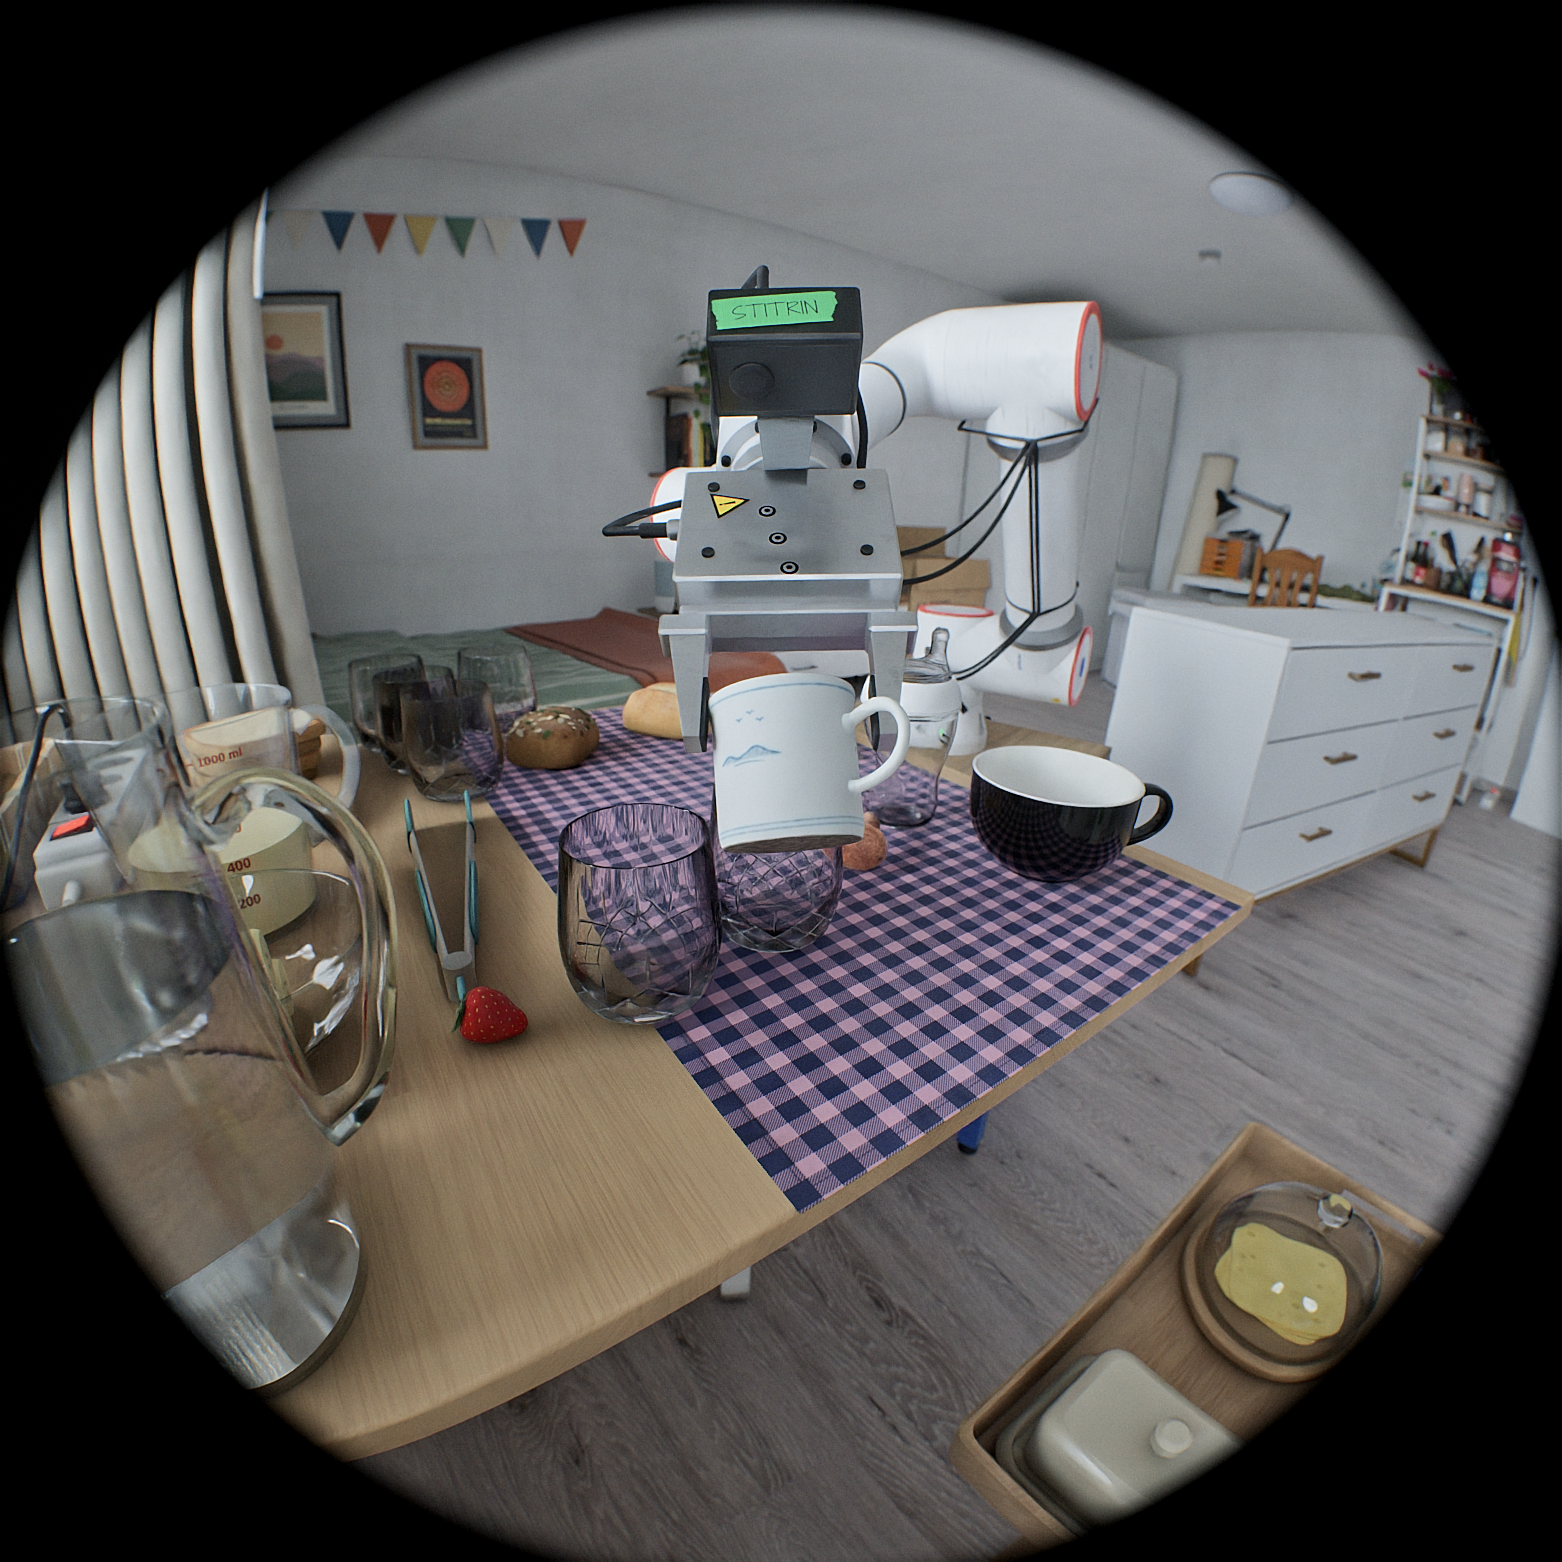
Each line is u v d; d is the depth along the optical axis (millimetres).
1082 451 3994
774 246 3132
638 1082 313
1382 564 2916
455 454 2696
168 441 798
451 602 2889
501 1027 323
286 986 326
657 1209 253
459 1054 322
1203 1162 1107
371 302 2321
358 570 2635
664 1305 228
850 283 3430
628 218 2724
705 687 292
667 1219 249
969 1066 327
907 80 1789
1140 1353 440
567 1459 696
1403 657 1525
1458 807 2663
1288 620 1595
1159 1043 1387
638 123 2108
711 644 320
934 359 697
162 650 884
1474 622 2768
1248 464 4265
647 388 3049
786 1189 264
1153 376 4175
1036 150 2169
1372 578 3817
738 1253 243
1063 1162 1120
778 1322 873
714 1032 345
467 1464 672
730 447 359
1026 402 678
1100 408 3973
